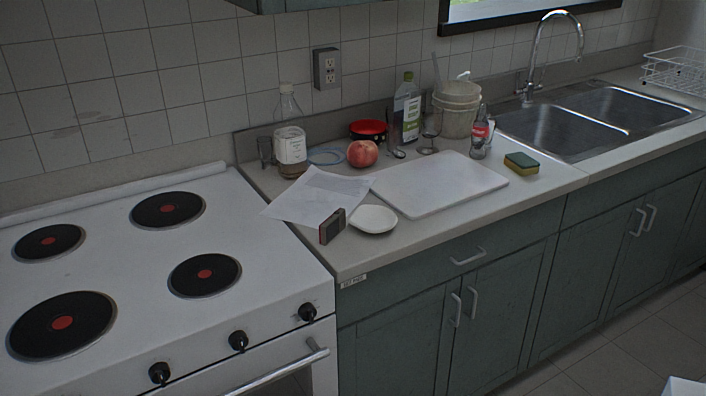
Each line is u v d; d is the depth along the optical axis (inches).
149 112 54.47
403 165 60.48
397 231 49.45
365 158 59.27
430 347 58.82
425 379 61.38
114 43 49.85
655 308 91.80
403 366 57.58
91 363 35.83
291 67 60.86
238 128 60.71
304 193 55.80
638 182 68.11
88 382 35.41
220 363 40.95
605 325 88.24
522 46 80.04
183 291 41.84
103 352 36.69
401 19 66.06
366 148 59.31
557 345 77.14
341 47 63.23
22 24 45.35
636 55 96.17
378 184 56.53
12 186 50.72
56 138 50.83
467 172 58.88
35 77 47.62
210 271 44.17
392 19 65.34
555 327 74.33
